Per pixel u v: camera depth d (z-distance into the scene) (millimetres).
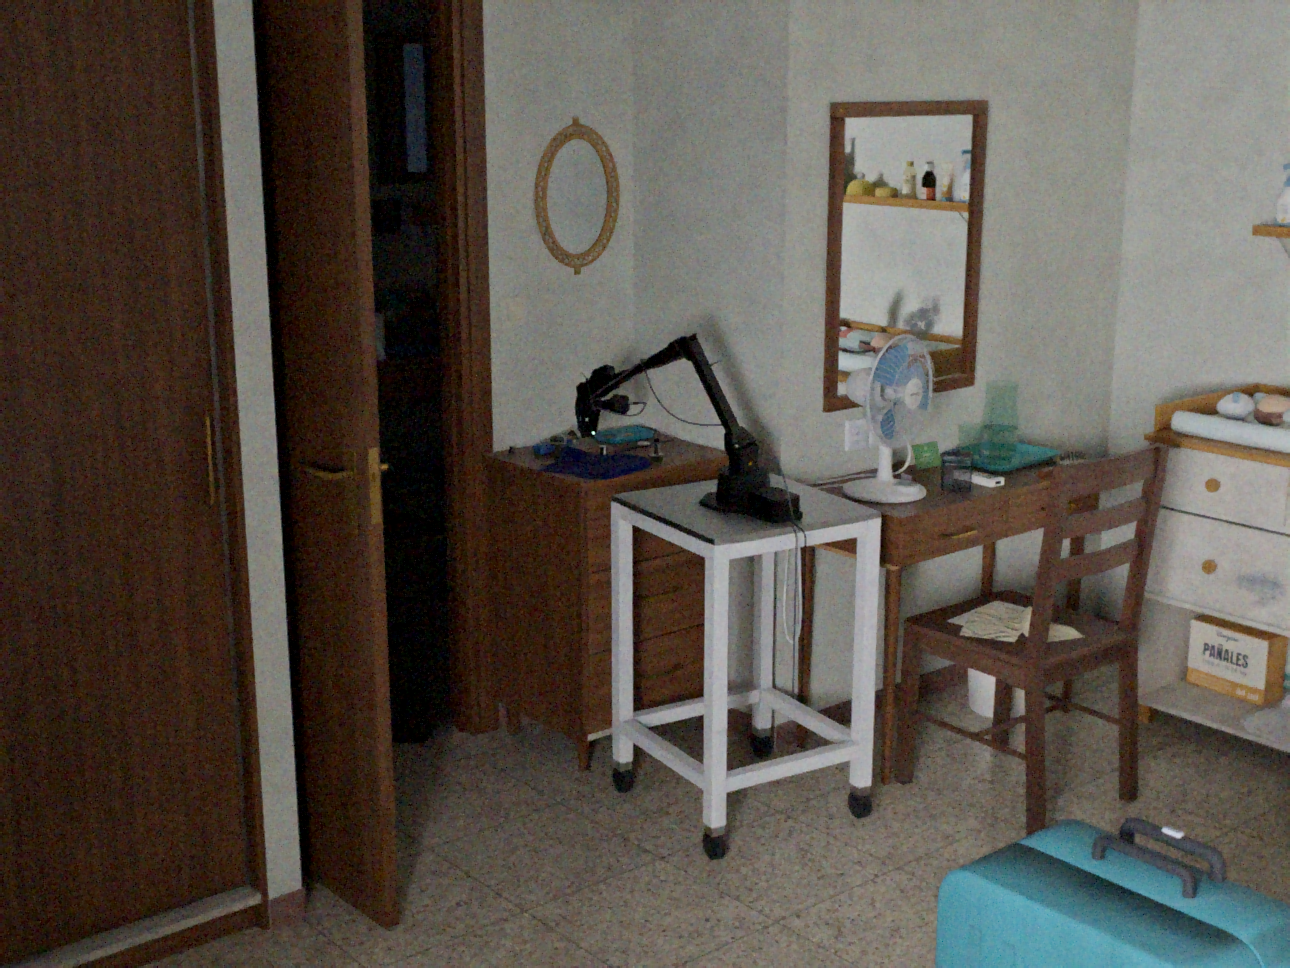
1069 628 4182
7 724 3202
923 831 4090
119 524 3273
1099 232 5123
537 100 4420
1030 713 3982
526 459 4437
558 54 4436
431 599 4571
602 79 4546
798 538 3856
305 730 3732
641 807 4223
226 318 3288
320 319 3389
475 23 4234
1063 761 4507
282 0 3298
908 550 4182
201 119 3225
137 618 3336
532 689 4510
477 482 4510
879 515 3968
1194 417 4510
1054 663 3990
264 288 3330
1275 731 4470
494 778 4397
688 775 3971
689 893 3781
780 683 4559
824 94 4244
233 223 3261
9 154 3003
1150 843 4027
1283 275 4810
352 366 3326
